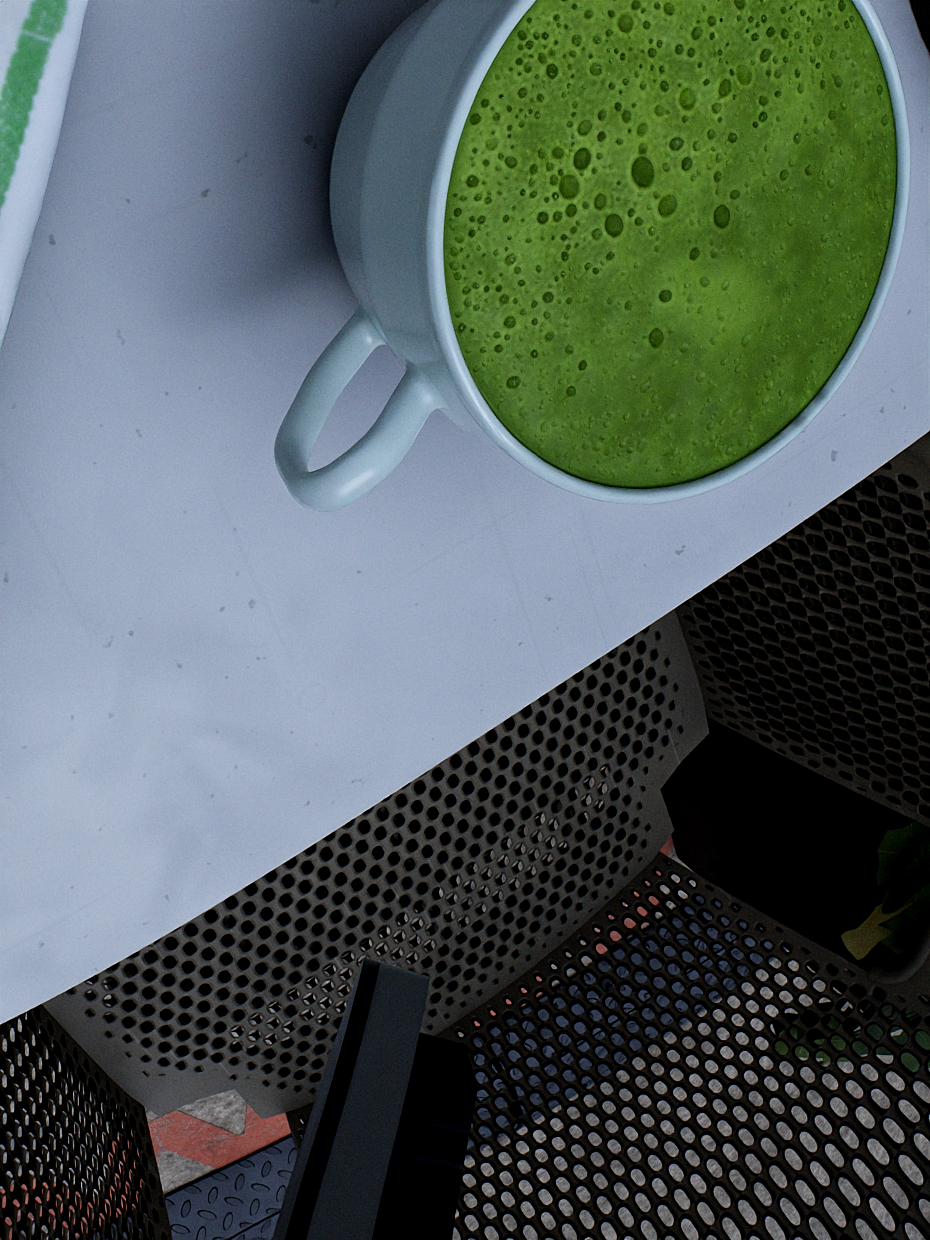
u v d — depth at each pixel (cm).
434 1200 8.6
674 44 18.4
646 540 29.4
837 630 61.6
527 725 68.6
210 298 23.4
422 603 27.1
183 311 23.3
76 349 22.6
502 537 27.6
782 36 19.2
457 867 69.8
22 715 23.7
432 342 18.2
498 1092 66.9
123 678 24.4
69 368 22.6
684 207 19.1
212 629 25.0
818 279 20.6
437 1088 9.8
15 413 22.3
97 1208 51.7
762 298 20.1
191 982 63.7
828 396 21.2
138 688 24.6
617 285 18.9
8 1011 25.0
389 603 26.7
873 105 20.4
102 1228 51.1
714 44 18.6
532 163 17.7
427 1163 9.0
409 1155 9.0
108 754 24.6
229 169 23.0
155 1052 62.9
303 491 19.1
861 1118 185.7
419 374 19.5
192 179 22.8
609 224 18.6
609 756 72.9
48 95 19.1
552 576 28.5
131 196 22.4
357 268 20.6
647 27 18.1
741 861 126.2
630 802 73.2
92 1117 58.5
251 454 24.5
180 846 25.8
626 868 75.5
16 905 24.5
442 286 17.5
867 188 20.7
